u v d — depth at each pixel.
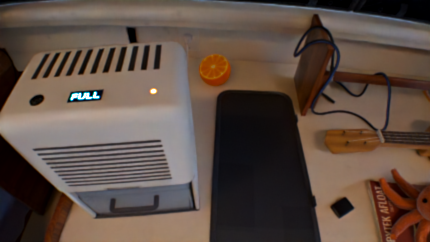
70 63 0.306
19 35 0.822
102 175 0.340
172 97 0.272
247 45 0.827
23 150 0.275
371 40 0.689
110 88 0.277
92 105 0.260
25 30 0.806
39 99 0.262
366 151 0.579
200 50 0.853
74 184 0.352
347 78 0.610
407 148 0.590
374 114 0.724
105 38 0.831
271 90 0.775
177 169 0.351
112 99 0.266
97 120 0.257
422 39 0.656
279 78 0.814
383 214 0.513
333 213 0.528
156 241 0.480
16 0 0.670
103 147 0.289
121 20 0.683
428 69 0.840
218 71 0.724
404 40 0.669
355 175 0.590
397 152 0.636
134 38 0.827
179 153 0.319
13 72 0.930
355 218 0.520
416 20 0.661
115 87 0.279
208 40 0.820
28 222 1.456
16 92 0.270
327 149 0.637
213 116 0.698
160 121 0.267
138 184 0.373
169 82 0.287
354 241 0.488
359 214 0.526
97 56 0.315
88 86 0.279
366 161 0.616
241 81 0.798
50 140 0.267
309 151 0.632
